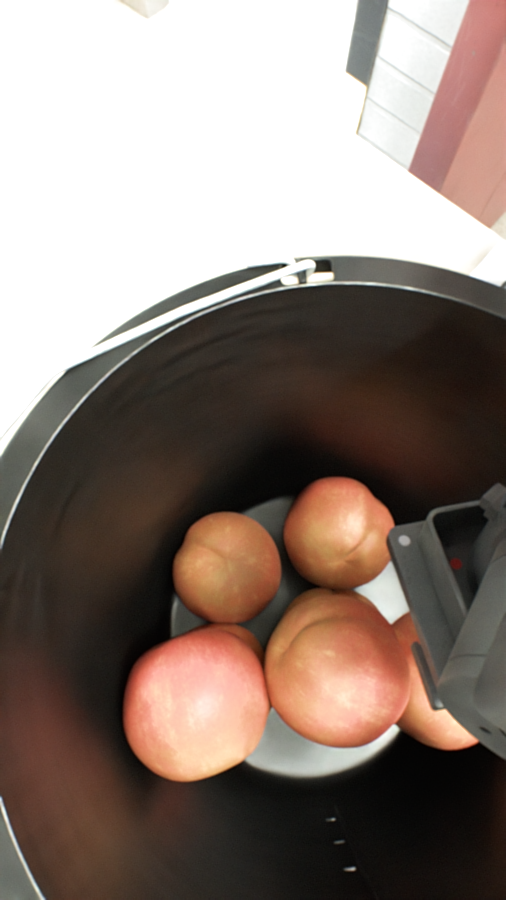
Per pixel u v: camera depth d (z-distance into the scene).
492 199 1.280
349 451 0.419
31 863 0.198
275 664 0.319
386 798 0.384
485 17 0.649
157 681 0.298
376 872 0.308
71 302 0.565
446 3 0.808
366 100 1.018
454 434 0.349
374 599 0.470
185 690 0.293
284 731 0.438
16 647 0.238
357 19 0.914
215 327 0.274
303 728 0.304
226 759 0.296
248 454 0.411
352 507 0.401
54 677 0.266
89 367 0.252
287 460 0.438
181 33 0.679
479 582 0.217
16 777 0.214
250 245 0.591
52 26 0.677
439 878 0.288
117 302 0.566
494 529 0.203
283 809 0.386
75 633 0.296
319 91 1.716
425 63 0.893
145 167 0.618
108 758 0.290
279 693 0.309
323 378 0.338
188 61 0.665
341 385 0.345
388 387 0.339
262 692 0.315
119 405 0.271
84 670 0.301
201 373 0.299
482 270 0.578
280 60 1.750
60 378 0.250
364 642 0.300
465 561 0.233
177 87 0.653
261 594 0.410
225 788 0.385
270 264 0.268
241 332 0.285
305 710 0.297
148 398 0.286
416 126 0.985
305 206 0.607
